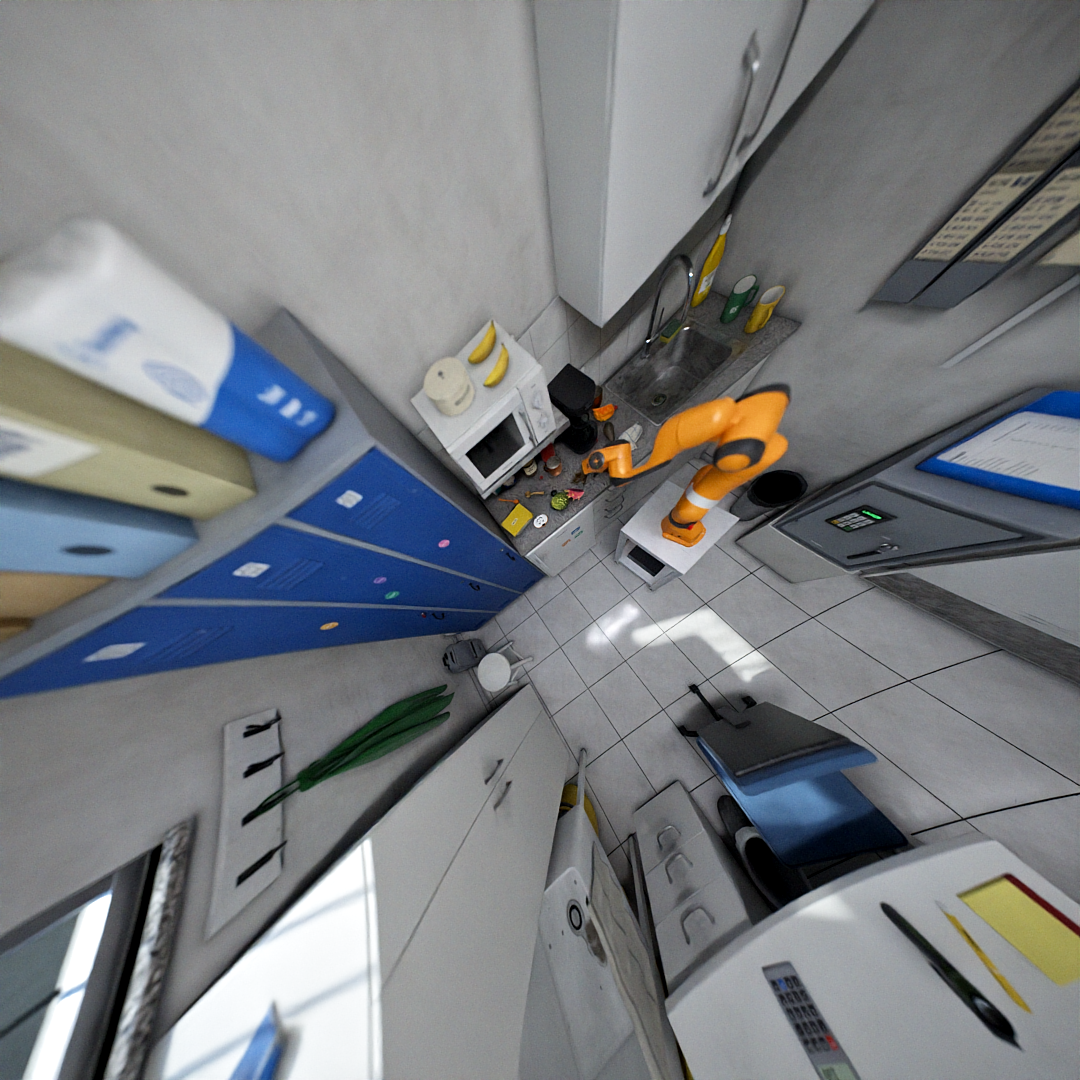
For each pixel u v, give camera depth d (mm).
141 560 574
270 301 721
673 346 1494
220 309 704
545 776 1414
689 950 1085
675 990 1033
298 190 662
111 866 765
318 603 847
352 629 1077
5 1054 2025
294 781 931
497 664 1743
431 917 718
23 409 442
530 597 2253
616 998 1191
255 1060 647
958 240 981
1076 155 876
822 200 1122
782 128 1133
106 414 498
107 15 554
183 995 756
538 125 794
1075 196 893
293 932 688
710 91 750
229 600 685
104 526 521
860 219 1088
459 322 920
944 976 856
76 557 537
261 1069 623
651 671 1841
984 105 933
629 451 923
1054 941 897
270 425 541
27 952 2121
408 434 985
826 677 1613
